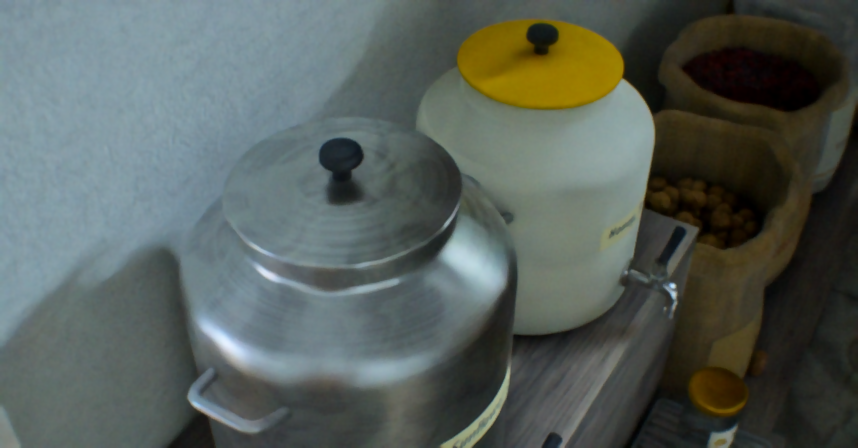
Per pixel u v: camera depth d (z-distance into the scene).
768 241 1.344
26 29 0.645
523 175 0.944
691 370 1.487
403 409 0.717
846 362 2.111
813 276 1.938
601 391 1.034
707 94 1.602
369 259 0.677
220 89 0.853
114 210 0.789
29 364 0.762
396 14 1.072
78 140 0.726
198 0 0.786
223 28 0.827
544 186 0.943
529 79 0.950
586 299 1.059
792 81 1.763
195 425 0.988
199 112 0.839
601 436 1.135
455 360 0.713
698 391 1.234
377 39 1.056
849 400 2.031
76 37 0.687
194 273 0.747
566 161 0.946
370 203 0.711
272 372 0.694
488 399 0.790
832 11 2.007
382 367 0.689
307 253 0.680
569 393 1.023
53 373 0.791
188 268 0.756
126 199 0.797
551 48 0.988
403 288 0.705
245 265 0.720
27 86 0.664
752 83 1.808
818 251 1.994
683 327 1.436
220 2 0.811
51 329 0.771
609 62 0.981
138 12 0.732
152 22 0.750
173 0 0.761
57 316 0.772
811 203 2.110
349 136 0.777
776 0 2.031
